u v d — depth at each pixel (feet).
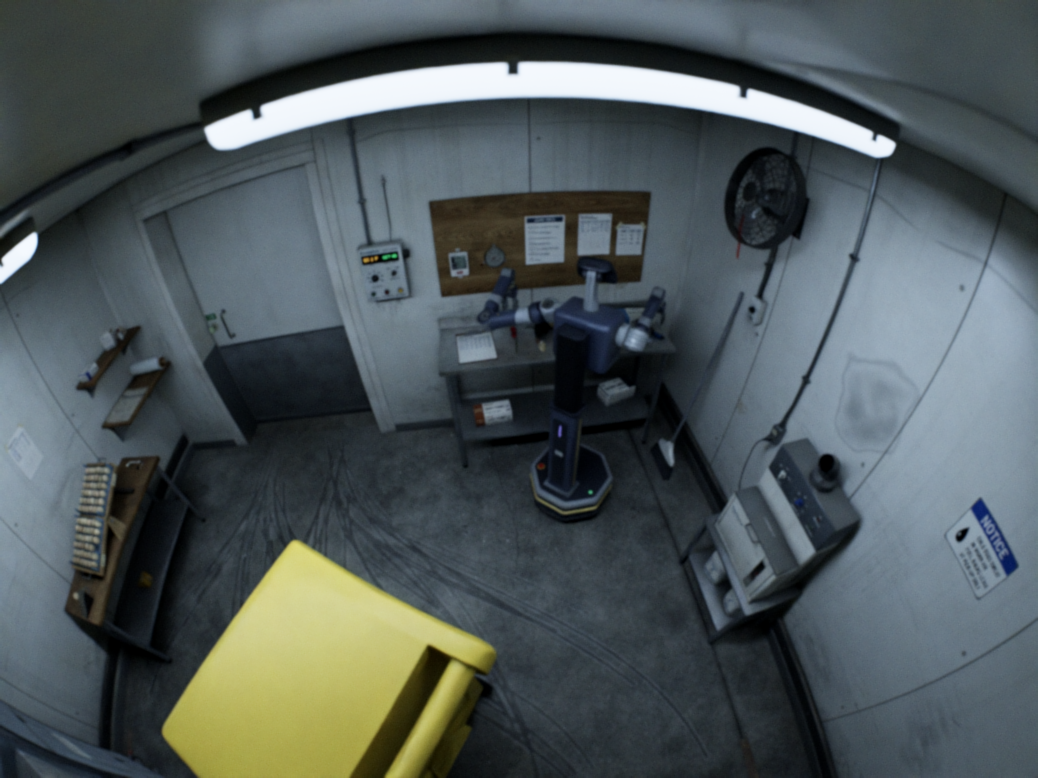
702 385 7.765
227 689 2.156
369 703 2.336
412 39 1.207
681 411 9.551
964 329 2.383
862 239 3.612
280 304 8.413
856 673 3.511
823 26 0.480
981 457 2.205
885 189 3.046
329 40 0.898
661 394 10.368
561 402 6.481
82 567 3.968
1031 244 1.328
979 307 2.144
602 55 1.383
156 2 0.192
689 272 8.292
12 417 3.075
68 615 3.363
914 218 2.756
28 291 3.461
